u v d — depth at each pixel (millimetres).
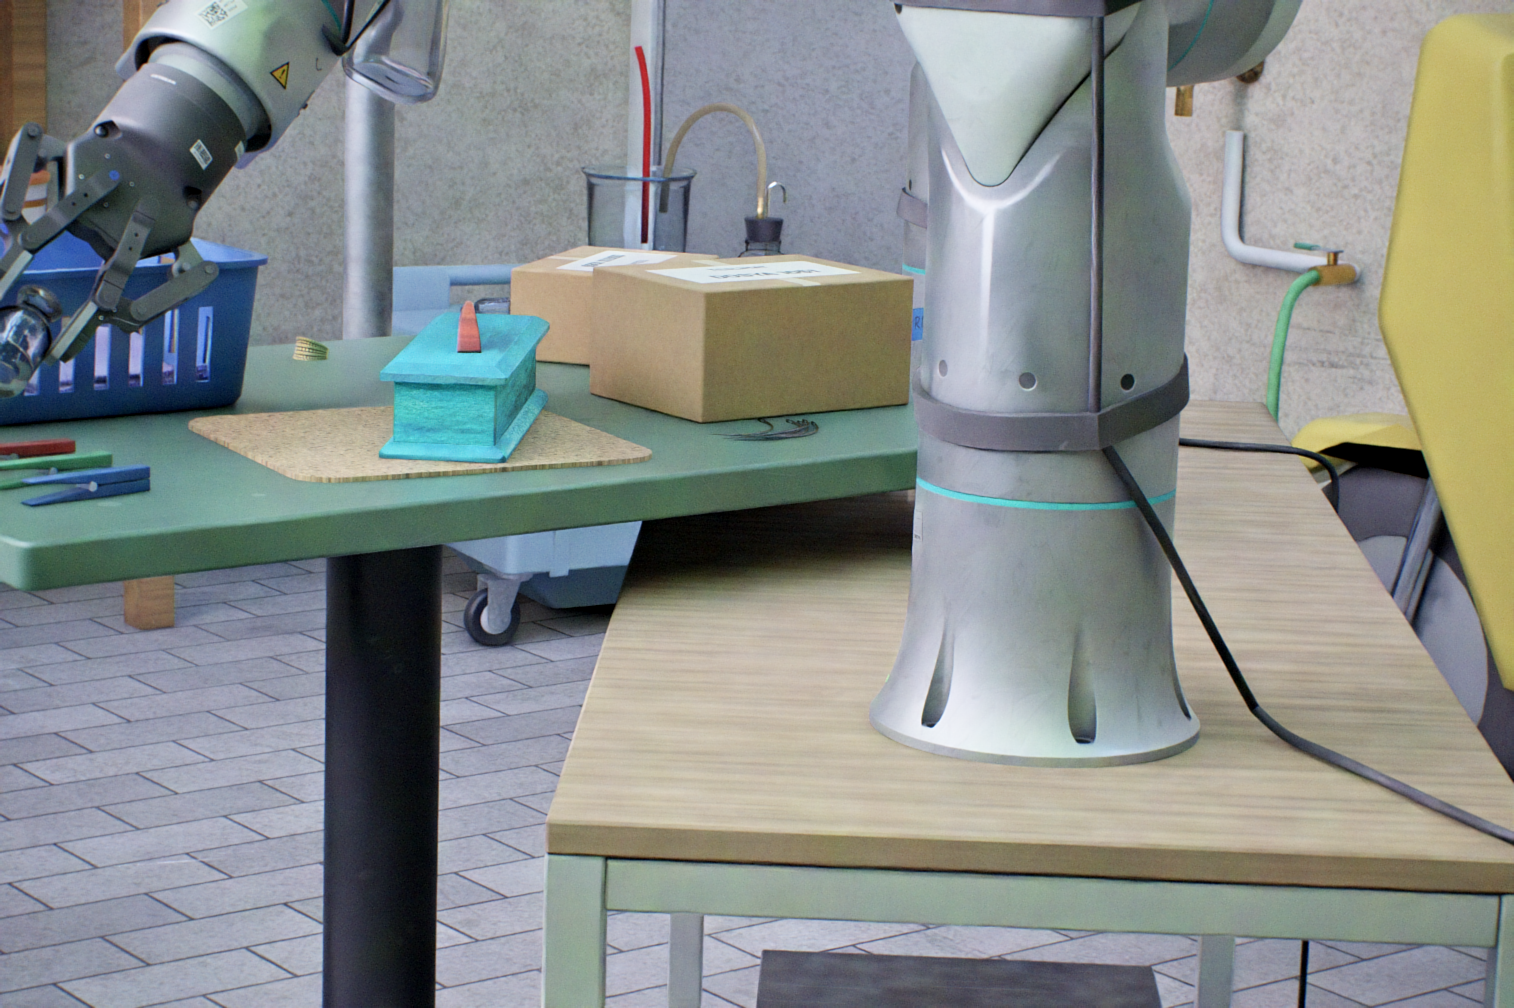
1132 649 1676
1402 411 4299
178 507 1828
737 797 1590
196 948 3386
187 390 2101
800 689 1787
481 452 1960
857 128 5077
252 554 1808
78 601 4799
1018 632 1663
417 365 1957
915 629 1704
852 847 1543
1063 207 1623
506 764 4064
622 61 5468
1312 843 1548
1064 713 1662
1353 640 1934
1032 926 1548
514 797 3931
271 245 5150
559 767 4059
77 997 3239
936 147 1661
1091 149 1616
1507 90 3377
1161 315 1654
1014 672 1664
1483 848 1549
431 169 5293
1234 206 4462
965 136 1631
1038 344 1637
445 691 4384
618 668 1818
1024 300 1635
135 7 4495
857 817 1564
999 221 1634
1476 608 3469
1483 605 3454
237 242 5116
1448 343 3455
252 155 2060
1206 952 2774
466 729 4210
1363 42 4294
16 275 1922
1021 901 1546
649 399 2163
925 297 1689
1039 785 1626
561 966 1558
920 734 1681
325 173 5184
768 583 2027
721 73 5319
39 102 4817
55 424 2051
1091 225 1626
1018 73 1603
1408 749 1710
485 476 1938
